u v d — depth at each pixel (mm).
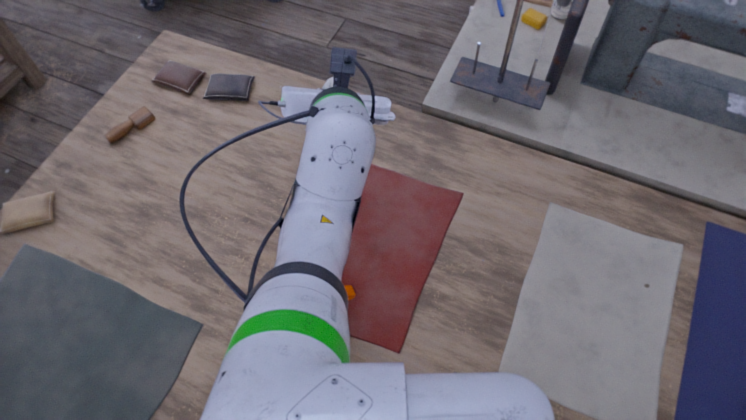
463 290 1055
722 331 997
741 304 1022
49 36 2616
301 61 2474
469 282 1063
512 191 1170
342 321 552
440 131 1260
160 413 948
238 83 1314
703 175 1179
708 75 1332
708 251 1083
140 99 1337
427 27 2571
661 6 1099
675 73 1338
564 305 1032
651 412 926
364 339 1007
